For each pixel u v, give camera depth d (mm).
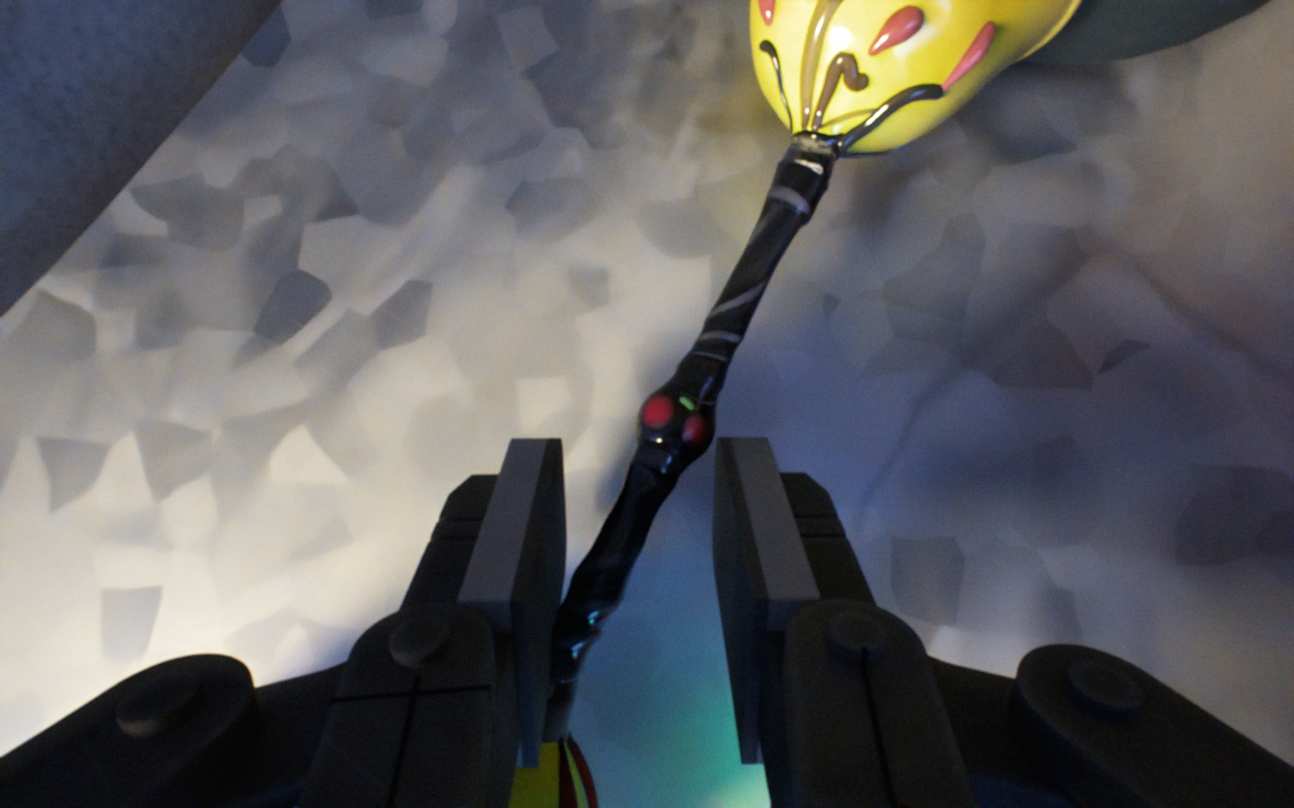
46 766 58
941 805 54
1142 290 132
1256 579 120
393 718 61
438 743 59
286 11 155
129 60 199
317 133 148
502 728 72
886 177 140
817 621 71
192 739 59
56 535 132
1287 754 115
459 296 139
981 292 134
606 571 98
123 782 57
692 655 122
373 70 151
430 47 152
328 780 56
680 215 140
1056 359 130
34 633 129
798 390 131
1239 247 133
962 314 133
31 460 136
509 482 95
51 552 132
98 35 191
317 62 152
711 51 148
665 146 144
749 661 79
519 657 78
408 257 141
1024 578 122
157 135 215
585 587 97
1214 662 118
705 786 117
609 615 98
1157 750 59
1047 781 62
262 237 144
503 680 72
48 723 125
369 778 56
